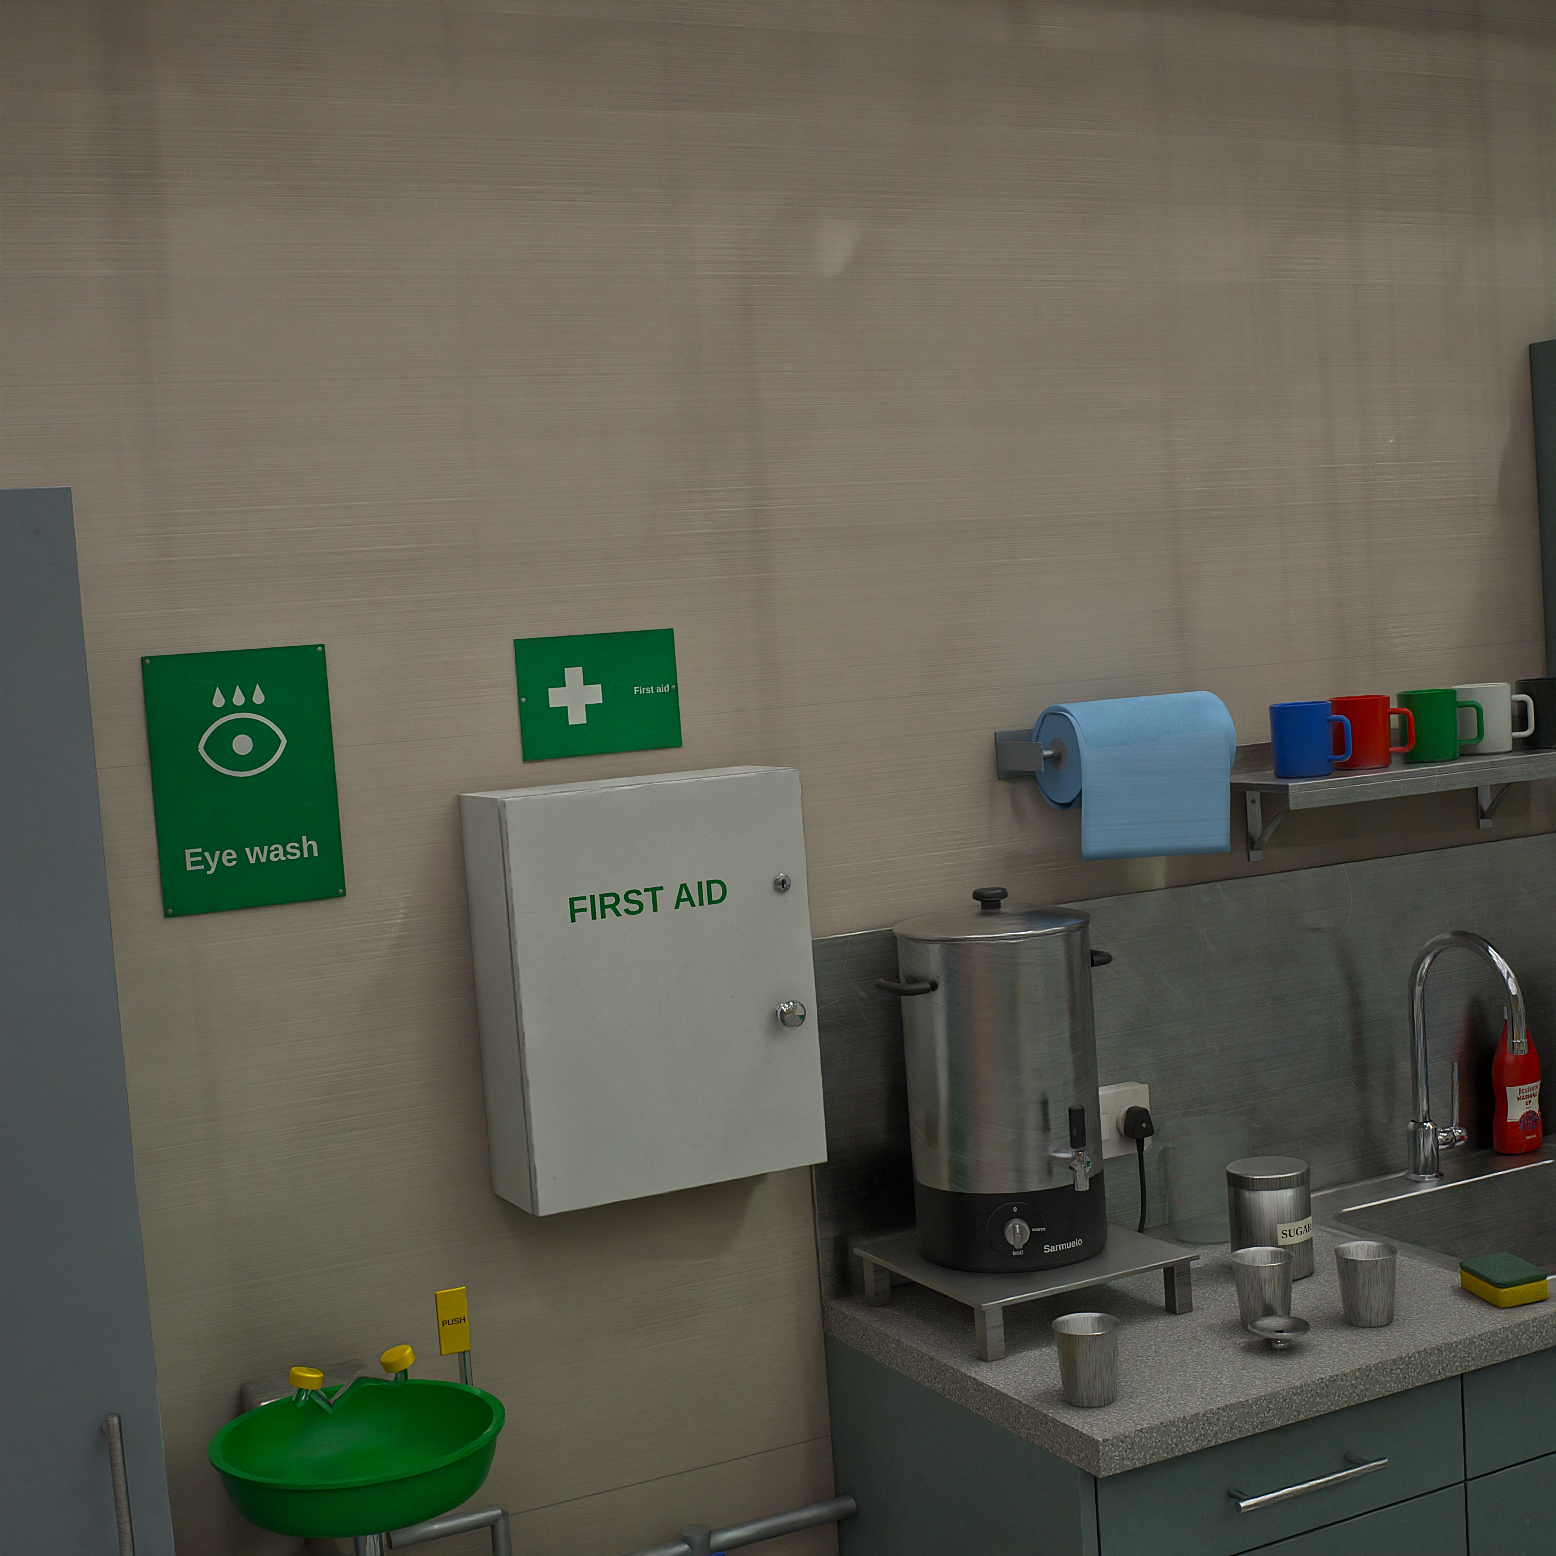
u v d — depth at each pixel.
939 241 2.775
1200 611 2.972
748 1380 2.704
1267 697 3.027
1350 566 3.086
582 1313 2.603
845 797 2.739
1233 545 2.994
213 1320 2.409
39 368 2.297
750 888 2.516
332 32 2.423
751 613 2.674
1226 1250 2.825
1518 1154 3.175
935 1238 2.605
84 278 2.314
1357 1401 2.357
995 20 2.802
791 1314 2.728
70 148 2.303
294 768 2.428
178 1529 2.398
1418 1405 2.449
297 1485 2.100
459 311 2.499
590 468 2.576
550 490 2.555
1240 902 3.006
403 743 2.486
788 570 2.695
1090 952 2.708
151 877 2.366
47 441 2.303
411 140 2.468
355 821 2.464
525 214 2.530
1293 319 3.029
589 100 2.561
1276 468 3.023
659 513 2.616
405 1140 2.501
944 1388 2.481
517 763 2.547
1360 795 2.846
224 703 2.392
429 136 2.477
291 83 2.405
